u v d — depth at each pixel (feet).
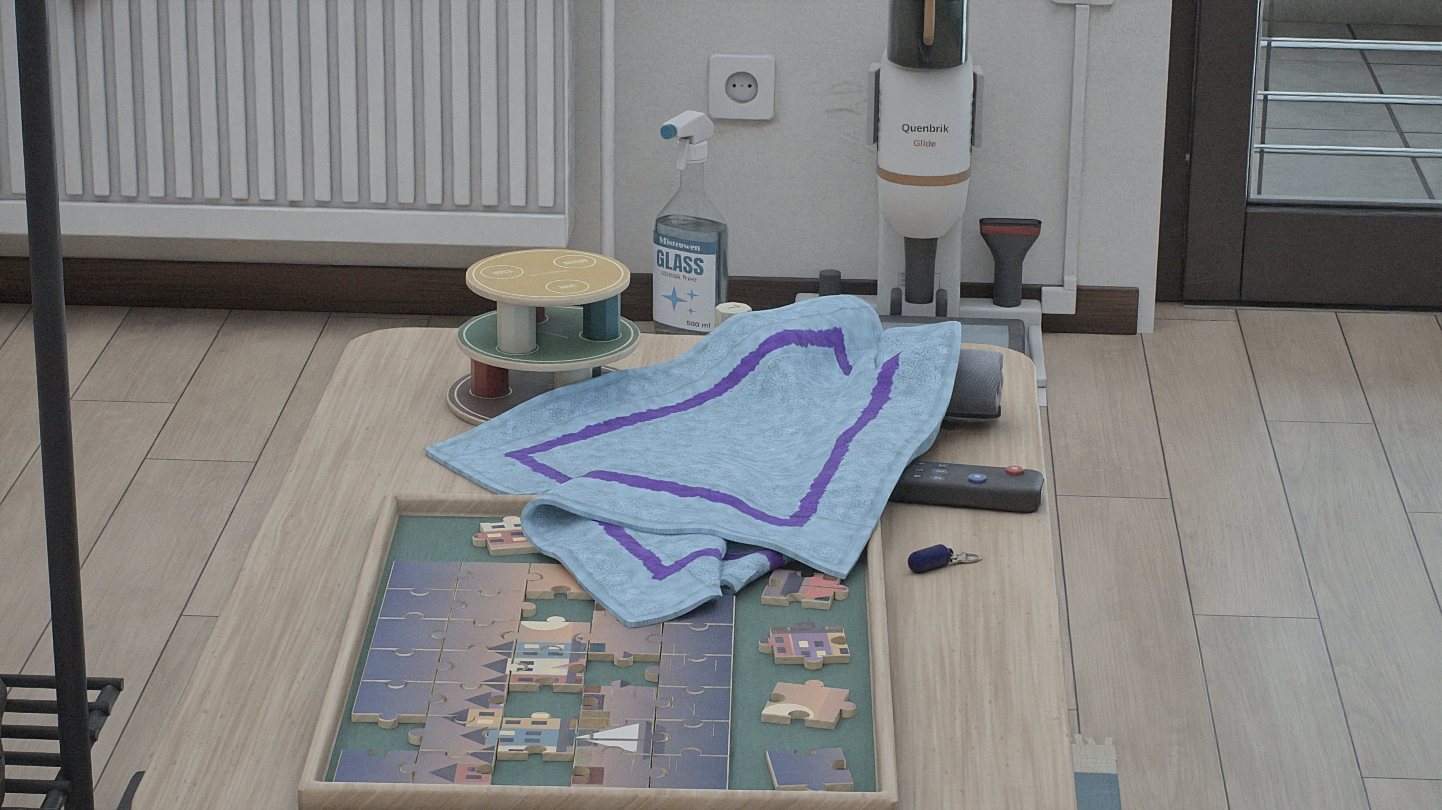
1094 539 11.845
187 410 12.932
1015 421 8.550
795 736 6.803
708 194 13.801
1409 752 10.300
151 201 13.495
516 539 7.691
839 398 8.364
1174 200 14.115
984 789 6.641
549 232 13.426
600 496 7.723
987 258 13.832
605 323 8.525
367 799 6.478
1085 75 13.505
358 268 13.948
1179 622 11.189
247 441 12.633
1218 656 10.941
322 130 13.332
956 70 12.910
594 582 7.418
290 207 13.459
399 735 6.785
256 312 14.013
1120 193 13.709
